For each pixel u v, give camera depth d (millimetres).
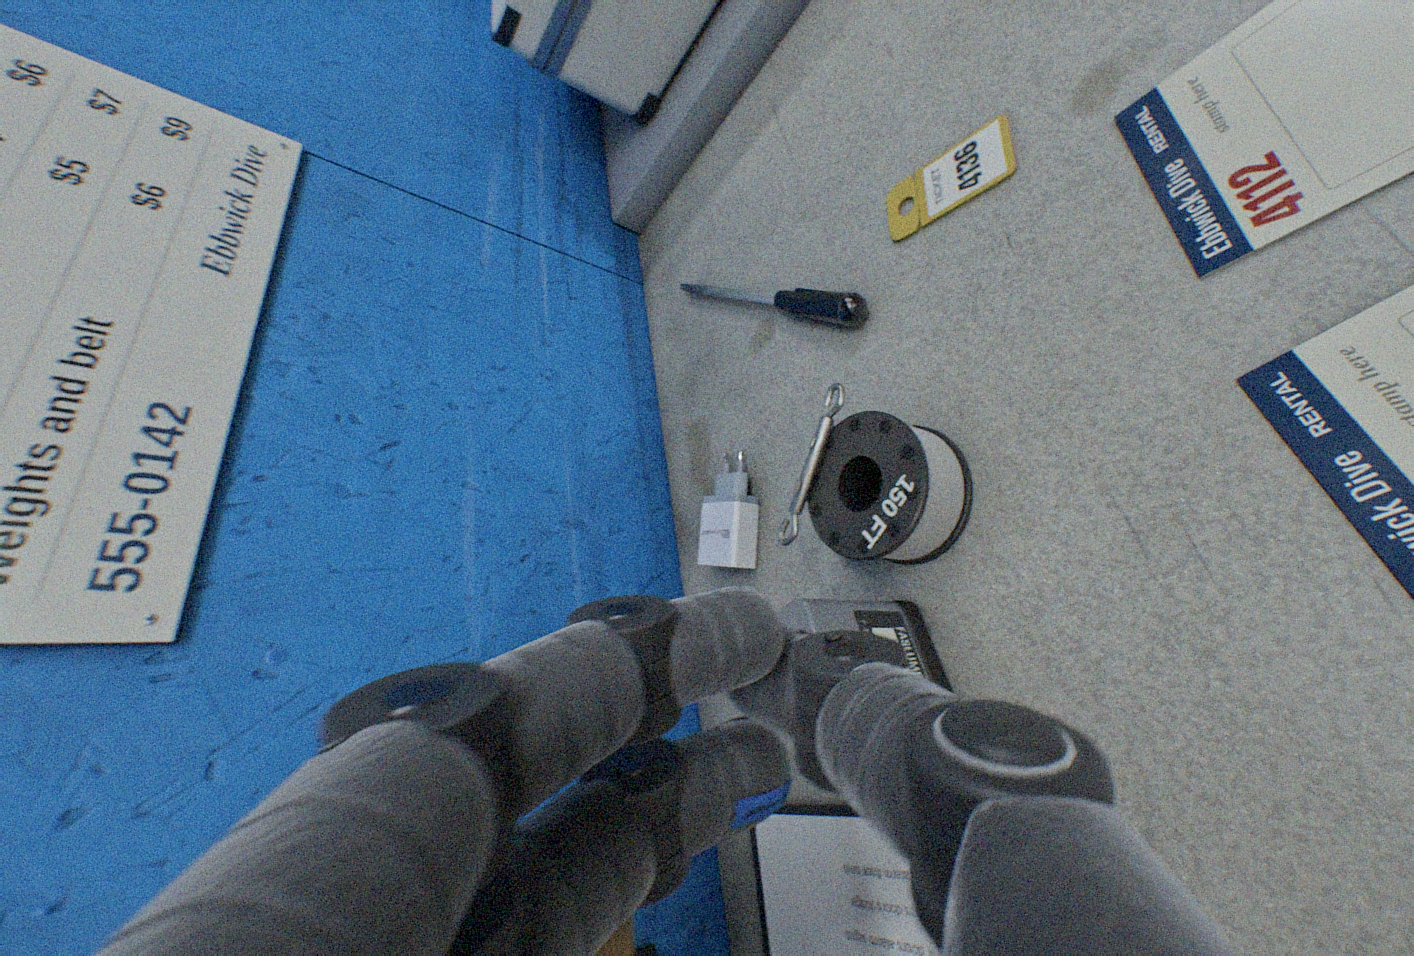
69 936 252
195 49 482
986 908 63
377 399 440
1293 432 225
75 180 380
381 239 506
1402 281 211
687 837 114
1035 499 299
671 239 653
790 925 366
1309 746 210
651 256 685
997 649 301
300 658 342
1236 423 241
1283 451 229
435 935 57
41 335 334
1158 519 256
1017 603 297
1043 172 325
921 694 103
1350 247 224
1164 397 262
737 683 123
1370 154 222
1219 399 247
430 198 559
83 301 353
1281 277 238
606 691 98
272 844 52
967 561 321
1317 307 228
